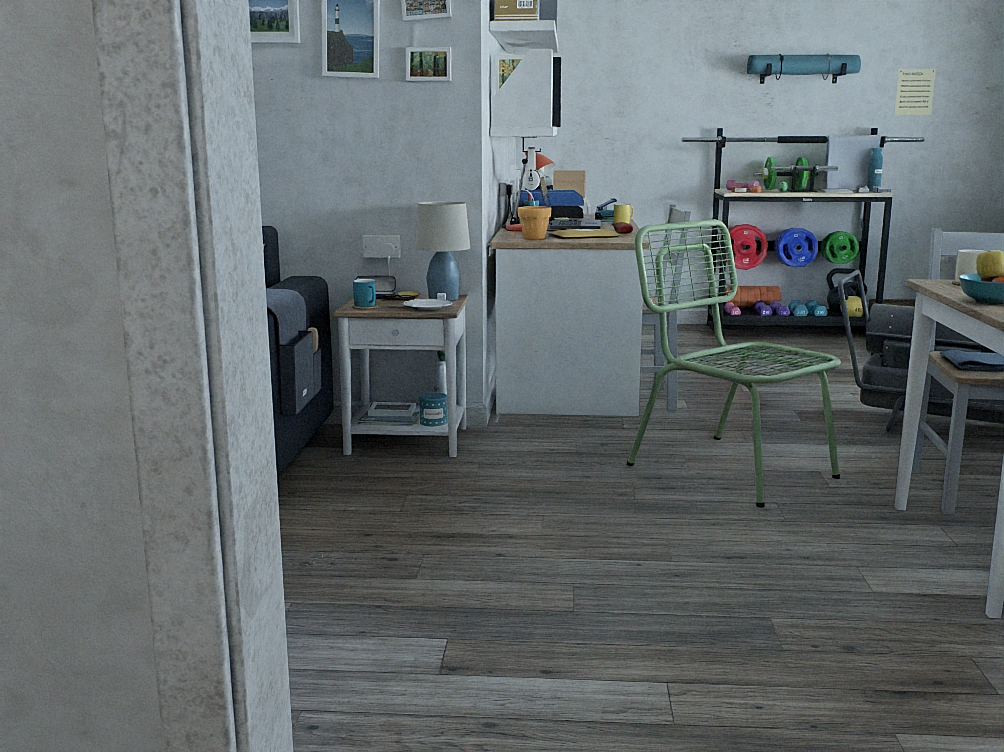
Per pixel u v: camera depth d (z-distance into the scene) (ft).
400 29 12.233
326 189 12.781
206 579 2.144
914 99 19.082
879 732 6.573
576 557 9.270
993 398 9.961
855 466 11.760
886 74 19.014
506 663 7.432
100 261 2.041
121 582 2.219
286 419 10.938
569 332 13.614
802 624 8.009
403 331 11.765
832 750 6.384
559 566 9.080
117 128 1.919
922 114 19.139
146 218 1.958
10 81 1.964
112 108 1.910
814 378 15.916
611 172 19.827
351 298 13.110
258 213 2.301
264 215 12.921
